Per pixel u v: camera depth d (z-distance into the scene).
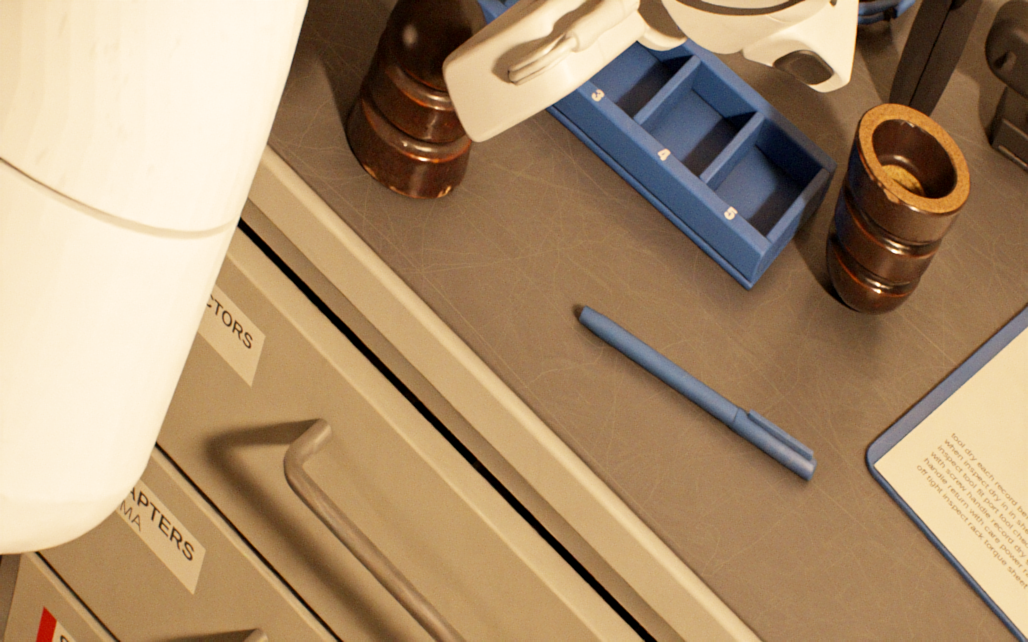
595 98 1.485
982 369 1.496
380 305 1.388
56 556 1.632
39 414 0.683
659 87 1.545
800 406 1.429
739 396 1.417
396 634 1.470
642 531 1.336
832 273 1.475
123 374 0.693
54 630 1.658
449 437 1.582
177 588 1.571
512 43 1.221
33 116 0.656
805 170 1.528
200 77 0.665
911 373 1.478
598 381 1.386
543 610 1.396
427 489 1.418
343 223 1.395
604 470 1.348
